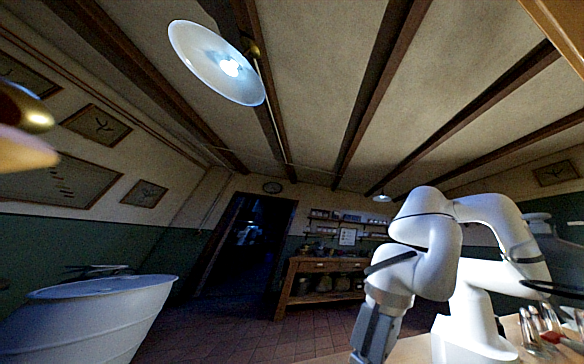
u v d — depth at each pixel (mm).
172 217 1864
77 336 660
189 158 1858
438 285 157
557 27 188
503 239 245
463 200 297
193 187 2054
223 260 2597
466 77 910
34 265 993
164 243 1772
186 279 1730
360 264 2005
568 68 835
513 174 1833
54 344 622
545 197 1525
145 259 1670
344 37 764
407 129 1347
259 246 3884
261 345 1131
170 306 1618
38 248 991
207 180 2173
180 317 1433
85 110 1024
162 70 975
